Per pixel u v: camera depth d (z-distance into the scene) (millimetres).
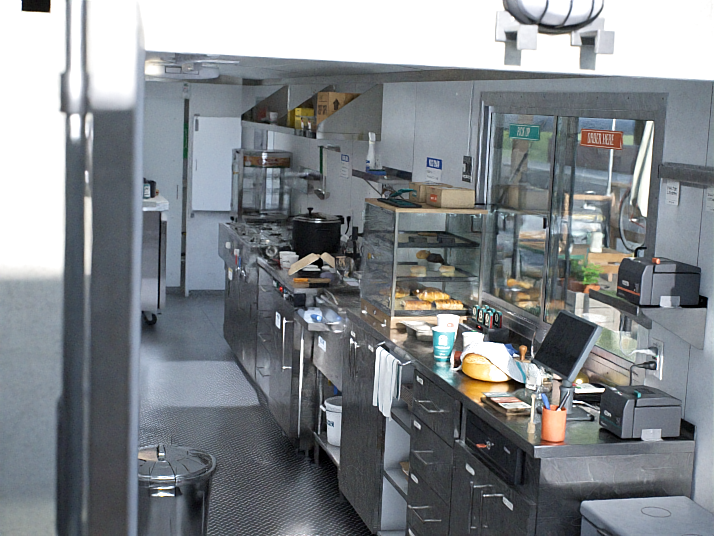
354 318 5002
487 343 3900
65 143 1192
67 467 1238
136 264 1398
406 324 4568
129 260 1114
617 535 2922
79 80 1176
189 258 10570
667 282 3204
